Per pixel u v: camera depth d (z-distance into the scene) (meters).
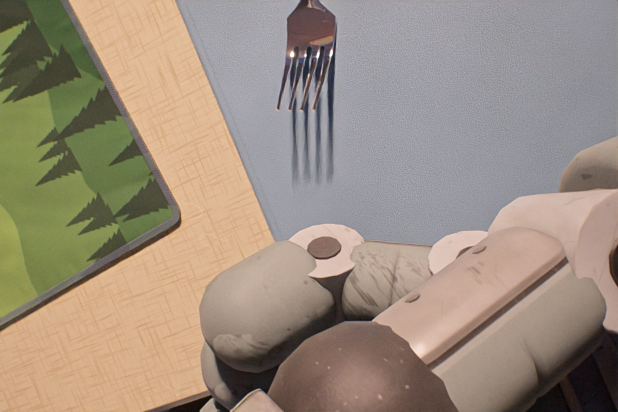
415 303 0.082
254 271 0.120
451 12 0.313
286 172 0.347
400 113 0.327
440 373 0.074
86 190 0.381
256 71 0.344
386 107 0.328
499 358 0.076
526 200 0.098
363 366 0.072
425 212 0.330
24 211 0.395
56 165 0.384
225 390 0.129
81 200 0.383
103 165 0.376
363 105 0.331
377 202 0.336
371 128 0.332
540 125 0.310
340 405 0.069
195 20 0.349
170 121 0.363
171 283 0.378
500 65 0.311
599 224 0.083
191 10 0.349
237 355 0.115
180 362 0.383
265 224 0.357
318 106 0.337
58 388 0.410
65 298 0.399
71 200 0.385
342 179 0.339
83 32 0.367
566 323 0.079
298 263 0.121
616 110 0.300
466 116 0.318
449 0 0.313
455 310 0.078
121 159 0.372
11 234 0.400
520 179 0.316
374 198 0.336
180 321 0.380
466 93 0.317
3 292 0.408
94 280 0.391
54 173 0.385
